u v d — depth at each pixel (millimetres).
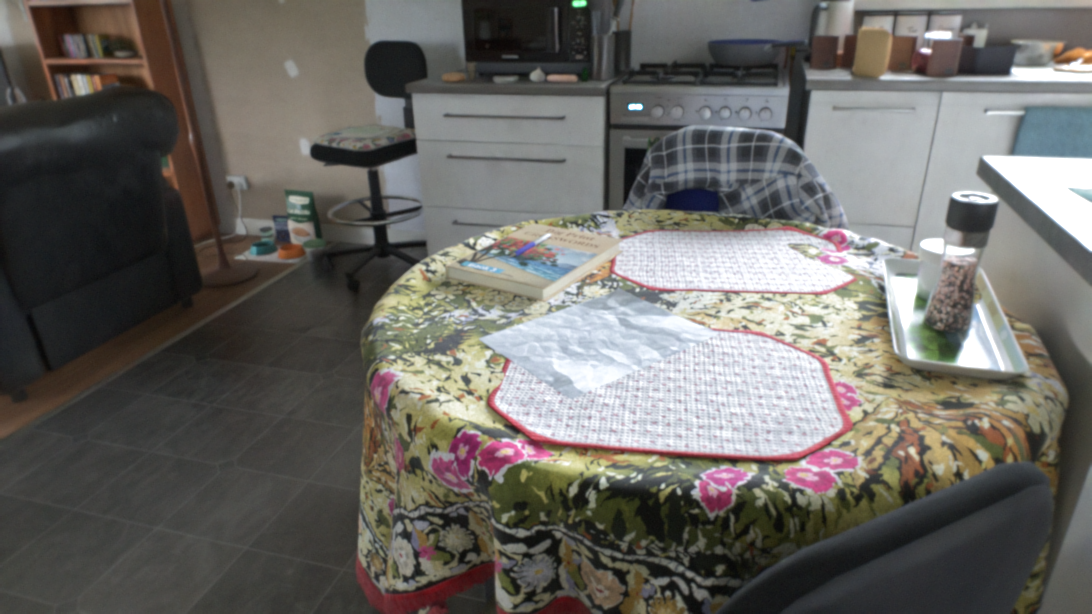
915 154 2276
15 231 2189
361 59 3340
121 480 1964
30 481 1971
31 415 2283
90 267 2497
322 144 3046
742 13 2801
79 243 2423
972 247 946
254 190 3821
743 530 669
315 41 3370
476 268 1226
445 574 879
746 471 732
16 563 1685
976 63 2209
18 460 2062
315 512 1823
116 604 1564
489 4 2669
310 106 3518
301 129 3585
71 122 2291
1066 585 945
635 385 902
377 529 1162
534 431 808
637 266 1280
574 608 802
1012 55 2183
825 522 671
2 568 1672
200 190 3789
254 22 3420
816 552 481
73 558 1696
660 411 845
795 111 2891
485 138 2685
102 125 2384
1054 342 1009
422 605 890
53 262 2340
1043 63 2390
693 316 1085
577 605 797
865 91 2244
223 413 2265
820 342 997
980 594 551
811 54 2468
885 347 979
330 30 3326
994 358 934
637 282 1211
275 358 2597
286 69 3473
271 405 2302
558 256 1268
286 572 1637
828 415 828
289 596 1572
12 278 2238
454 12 3125
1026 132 2122
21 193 2172
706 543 679
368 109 3434
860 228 2417
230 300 3098
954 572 515
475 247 1365
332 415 2238
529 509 736
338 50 3355
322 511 1826
